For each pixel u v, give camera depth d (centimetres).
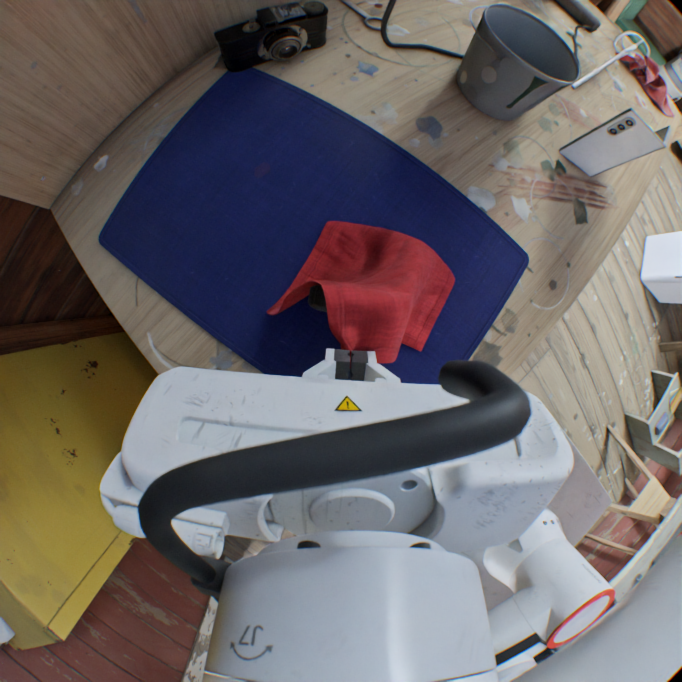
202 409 13.1
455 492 9.5
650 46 61.9
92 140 27.8
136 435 11.2
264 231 31.9
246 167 31.0
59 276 55.4
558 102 30.5
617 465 138.0
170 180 30.8
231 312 32.7
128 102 27.2
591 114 30.7
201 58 28.9
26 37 8.2
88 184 30.4
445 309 33.2
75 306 70.3
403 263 25.7
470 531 10.5
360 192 31.7
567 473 9.5
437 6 28.3
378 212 32.0
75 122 23.0
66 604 22.2
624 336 128.5
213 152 30.6
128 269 32.0
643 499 81.5
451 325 33.4
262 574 6.0
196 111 29.8
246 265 32.2
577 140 27.0
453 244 32.5
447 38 29.3
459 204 32.0
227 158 30.8
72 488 39.8
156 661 57.6
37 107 16.4
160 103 29.6
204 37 25.6
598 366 129.5
